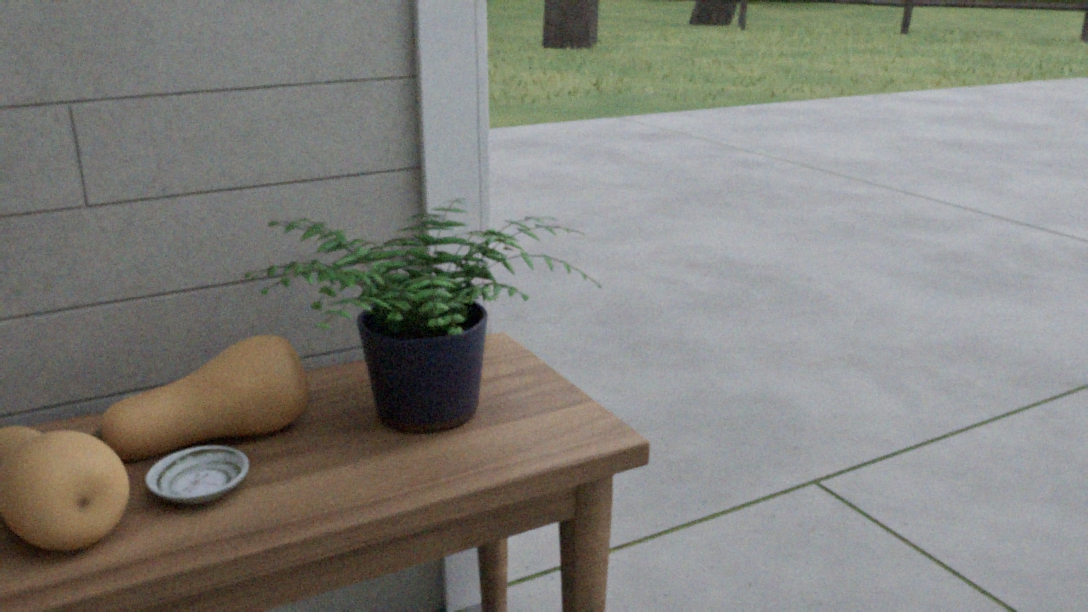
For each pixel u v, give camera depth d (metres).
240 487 0.901
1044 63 9.060
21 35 0.921
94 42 0.955
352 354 1.208
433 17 1.103
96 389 1.066
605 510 1.024
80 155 0.982
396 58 1.114
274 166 1.085
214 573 0.791
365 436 0.998
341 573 0.889
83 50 0.953
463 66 1.140
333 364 1.200
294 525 0.839
